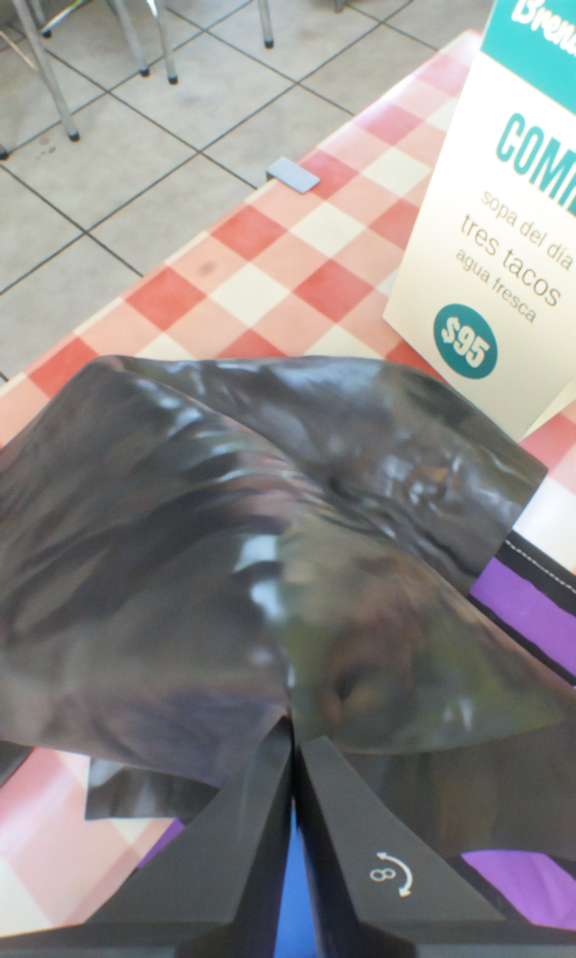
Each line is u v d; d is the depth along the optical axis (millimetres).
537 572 253
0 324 1257
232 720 129
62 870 211
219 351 306
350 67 1618
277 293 322
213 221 1375
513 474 238
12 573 166
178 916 59
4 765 223
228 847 71
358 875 66
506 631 243
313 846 87
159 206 1400
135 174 1449
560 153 193
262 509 145
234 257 333
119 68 1632
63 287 1298
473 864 209
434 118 382
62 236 1364
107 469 172
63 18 1735
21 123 1538
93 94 1585
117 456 174
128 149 1489
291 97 1566
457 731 136
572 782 196
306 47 1660
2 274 1317
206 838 73
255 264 331
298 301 319
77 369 302
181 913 60
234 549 131
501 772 204
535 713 147
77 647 133
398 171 362
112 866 211
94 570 144
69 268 1321
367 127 380
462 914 60
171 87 1593
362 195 353
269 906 81
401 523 244
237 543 133
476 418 262
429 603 152
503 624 244
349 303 318
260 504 147
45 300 1283
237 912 61
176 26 1712
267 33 1621
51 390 297
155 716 128
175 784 219
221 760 145
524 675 154
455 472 241
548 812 201
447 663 142
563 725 192
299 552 134
